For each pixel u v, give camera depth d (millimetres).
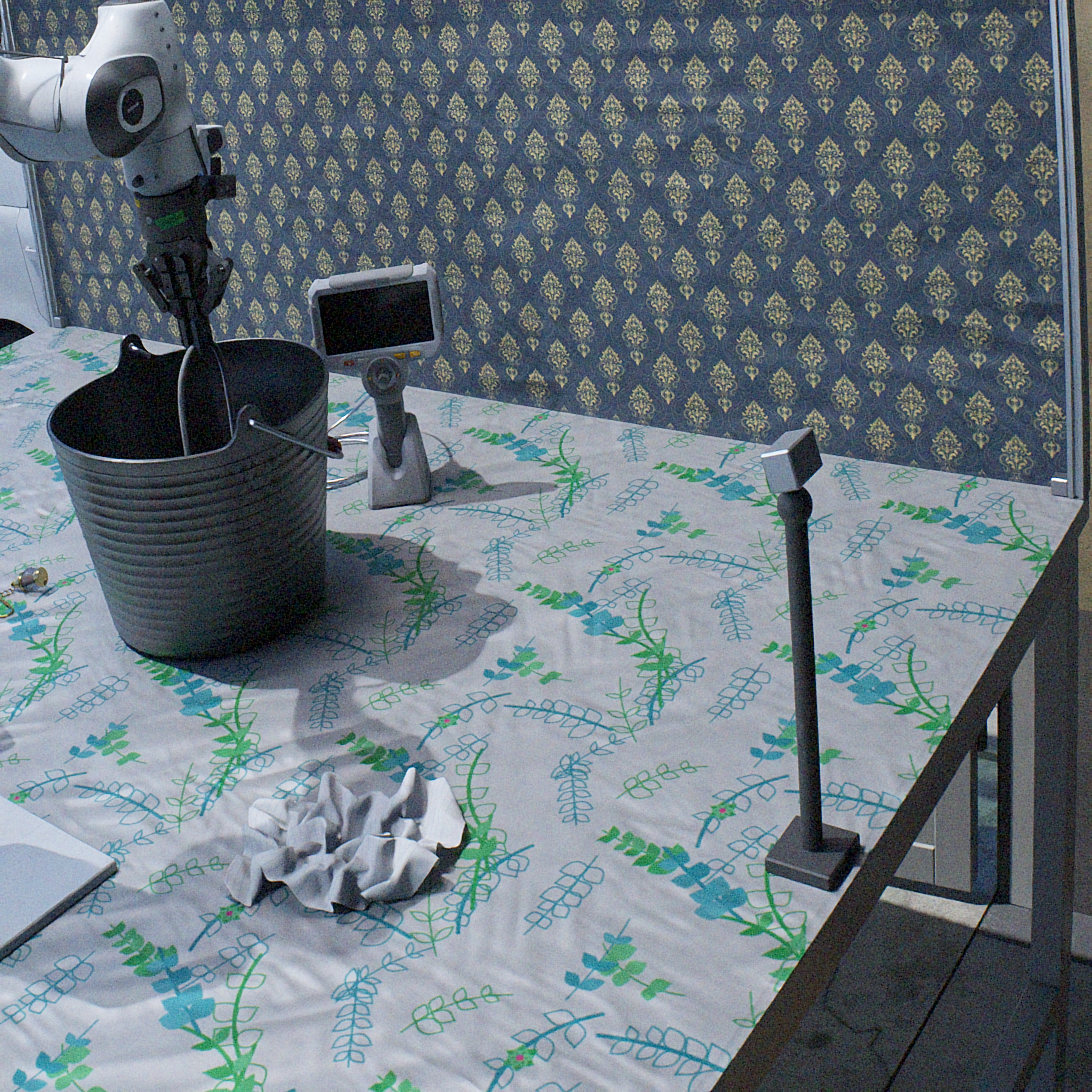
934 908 2213
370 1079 1068
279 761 1475
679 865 1227
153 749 1530
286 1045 1115
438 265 2246
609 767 1372
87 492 1660
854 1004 2071
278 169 2433
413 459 1959
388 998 1145
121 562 1664
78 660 1723
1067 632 1638
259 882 1280
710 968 1109
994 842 2317
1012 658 1482
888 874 1249
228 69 2465
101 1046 1141
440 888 1258
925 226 1724
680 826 1274
